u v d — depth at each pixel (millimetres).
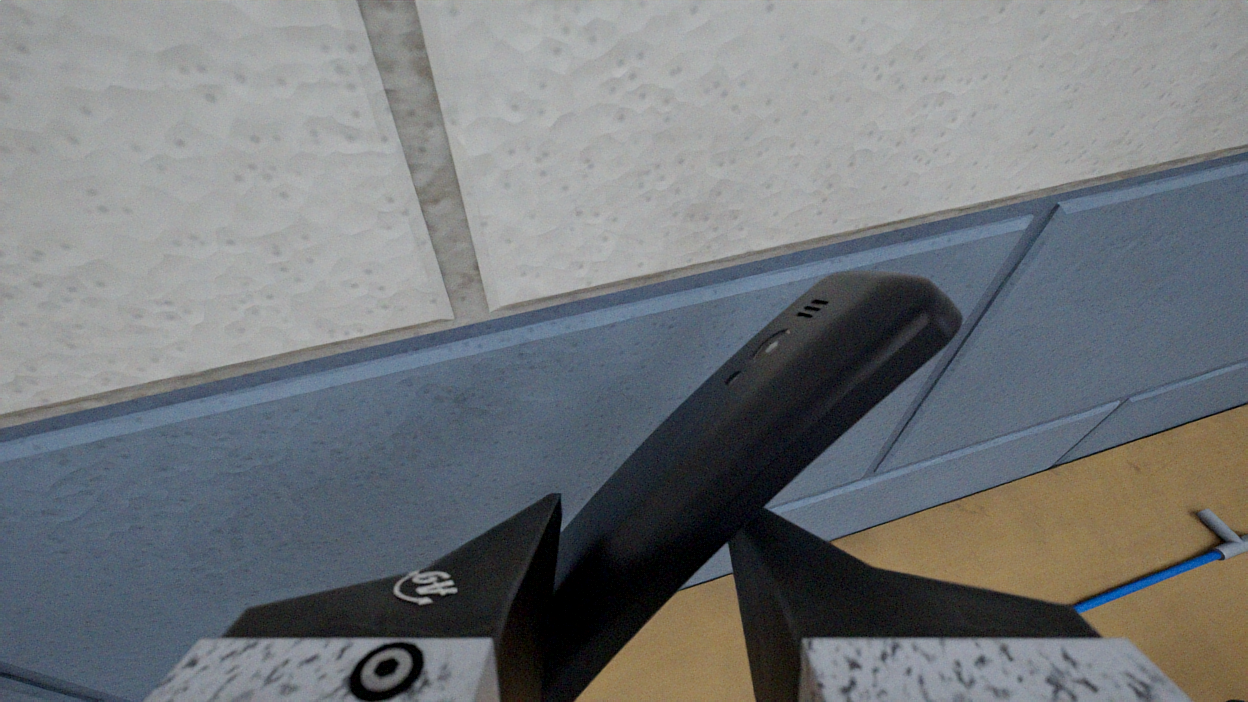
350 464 210
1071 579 442
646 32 129
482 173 142
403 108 129
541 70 128
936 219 214
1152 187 237
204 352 156
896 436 357
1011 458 451
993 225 224
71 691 279
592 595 110
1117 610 427
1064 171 210
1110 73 181
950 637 71
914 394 311
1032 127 188
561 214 158
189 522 207
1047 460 487
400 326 170
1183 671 400
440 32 117
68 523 188
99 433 166
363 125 126
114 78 107
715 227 178
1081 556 454
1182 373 426
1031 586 439
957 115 174
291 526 227
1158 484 493
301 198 134
